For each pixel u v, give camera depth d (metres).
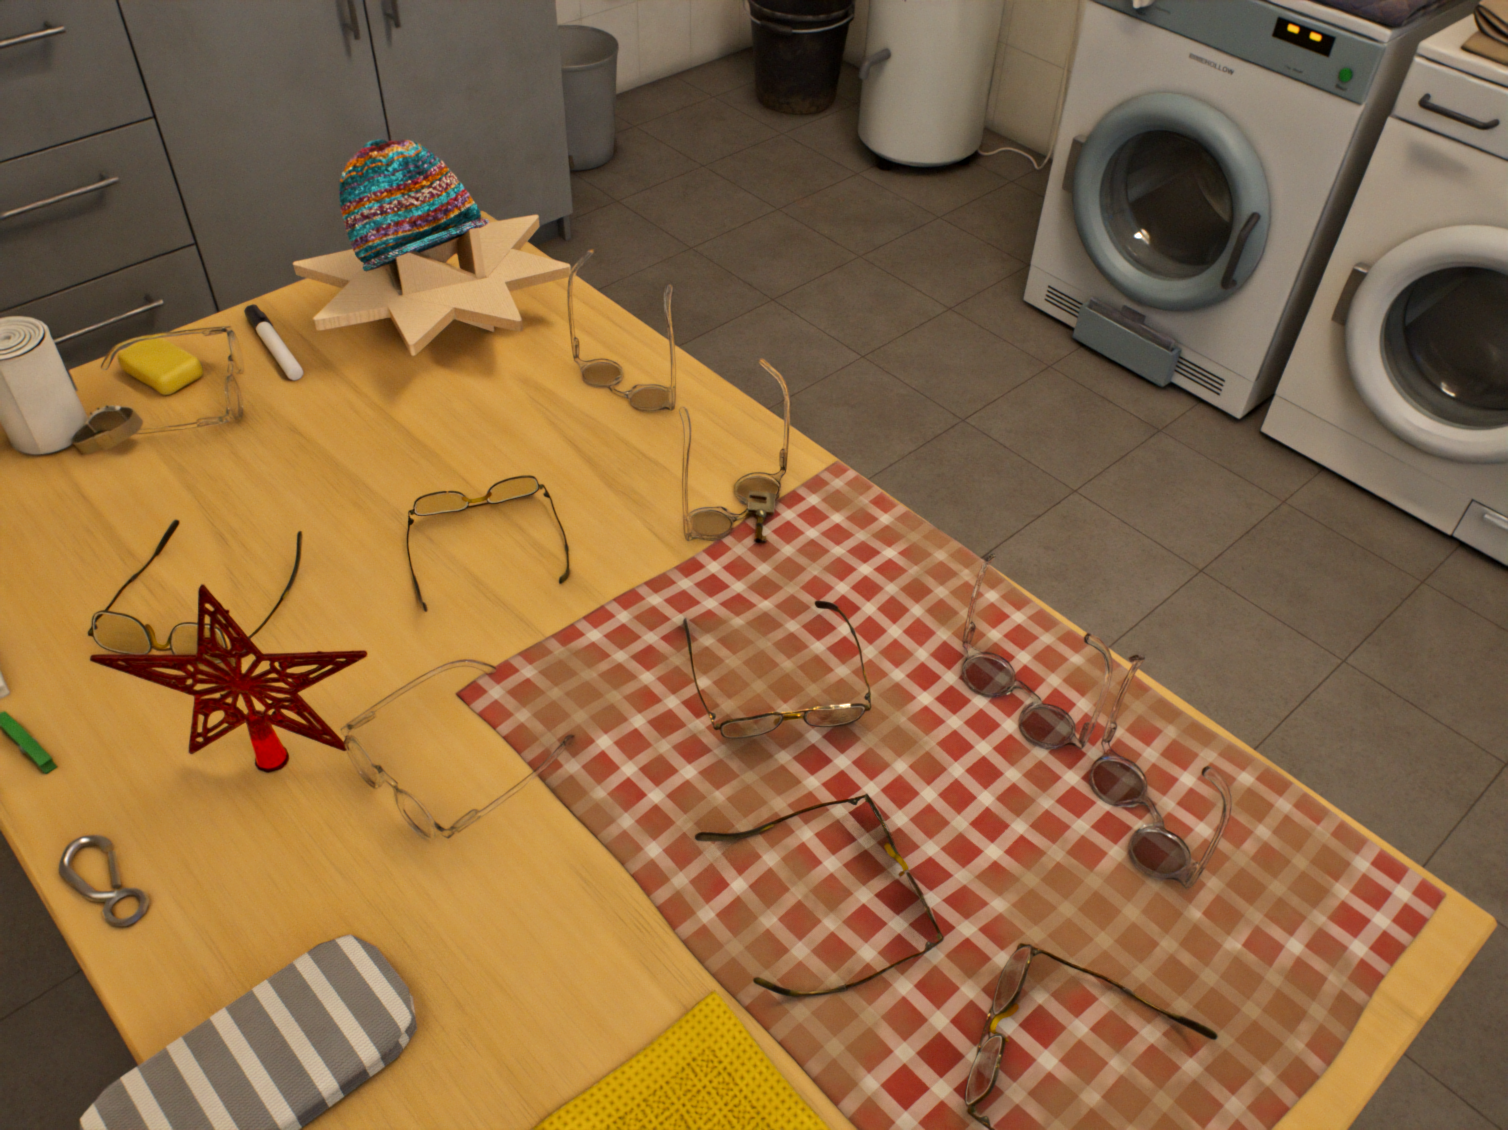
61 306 2.355
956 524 2.471
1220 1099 0.838
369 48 2.493
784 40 3.508
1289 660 2.250
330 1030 0.822
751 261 3.118
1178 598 2.349
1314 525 2.504
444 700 1.053
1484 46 2.045
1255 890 0.951
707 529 1.209
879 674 1.088
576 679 1.073
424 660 1.083
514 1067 0.839
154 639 1.069
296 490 1.229
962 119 3.312
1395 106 2.162
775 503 1.236
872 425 2.680
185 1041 0.817
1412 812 2.029
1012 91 3.535
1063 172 2.744
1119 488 2.563
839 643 1.111
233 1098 0.790
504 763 1.010
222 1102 0.788
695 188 3.362
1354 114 2.222
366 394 1.338
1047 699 1.074
